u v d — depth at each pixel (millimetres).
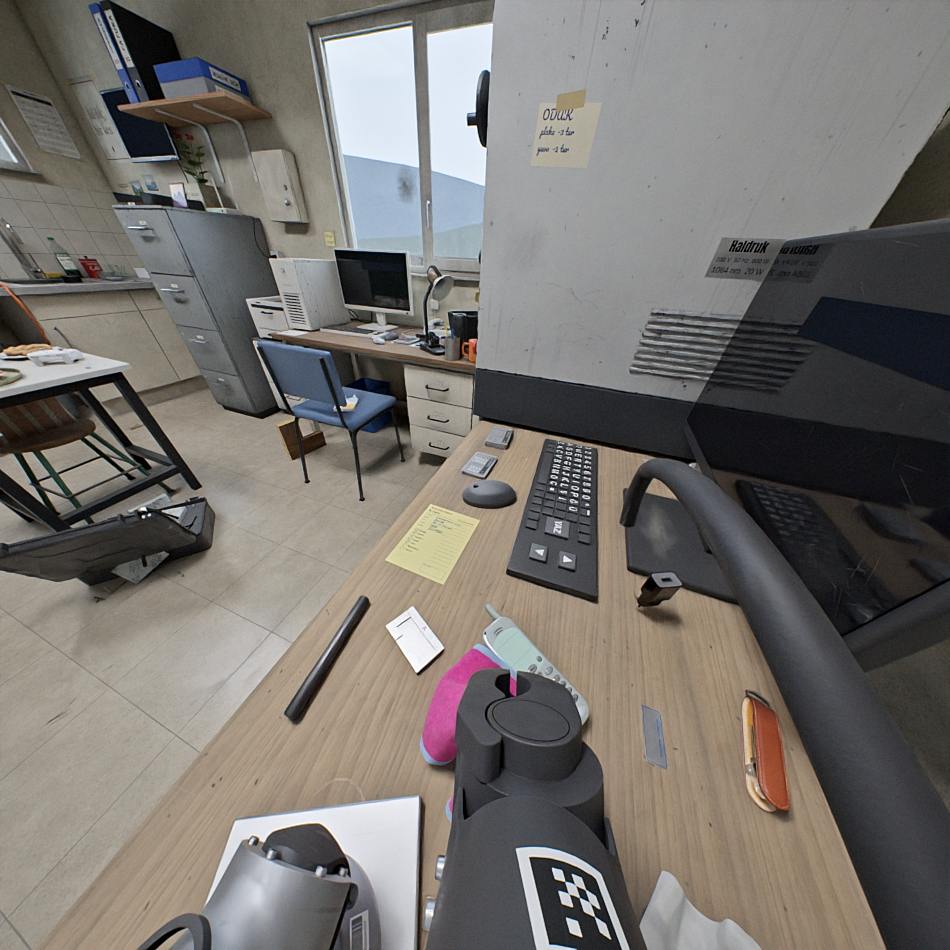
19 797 757
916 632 189
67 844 702
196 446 2094
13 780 780
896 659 206
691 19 387
